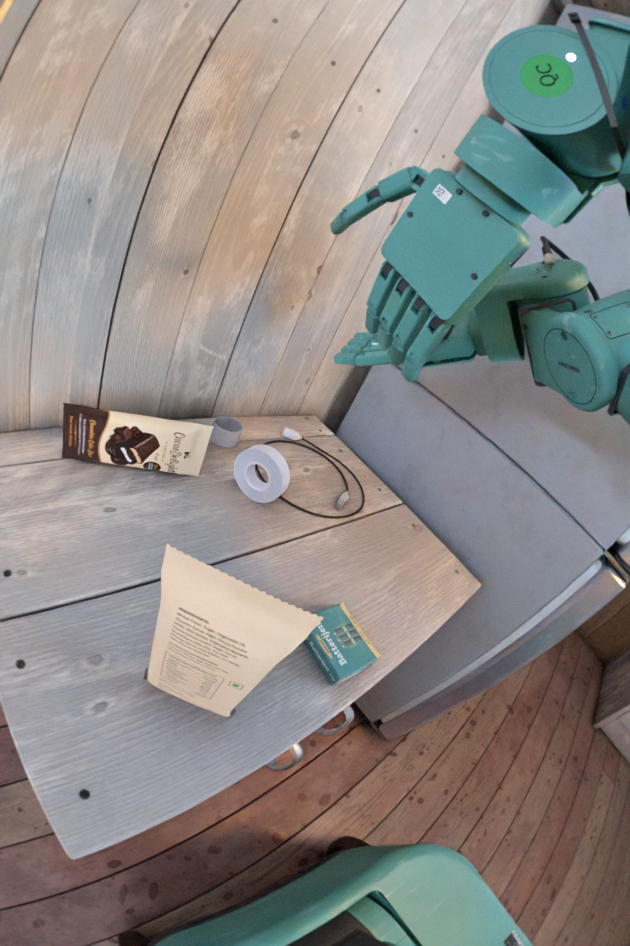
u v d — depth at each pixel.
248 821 0.563
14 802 0.390
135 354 0.437
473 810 0.705
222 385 0.567
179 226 0.349
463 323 0.354
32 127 0.173
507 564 0.543
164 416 0.539
